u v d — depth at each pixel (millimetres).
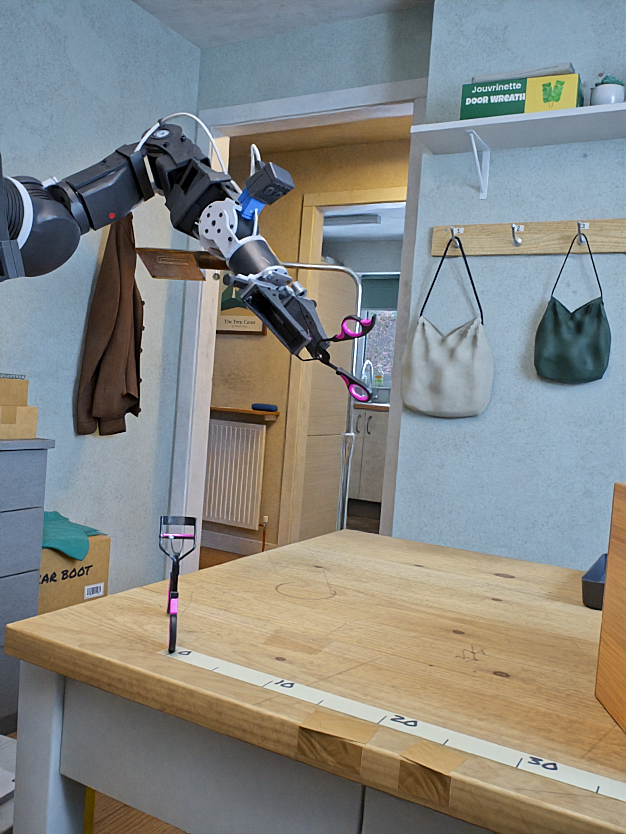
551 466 2032
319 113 2689
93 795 956
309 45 2713
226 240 871
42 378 2412
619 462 1947
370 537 1219
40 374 2403
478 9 2145
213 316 3020
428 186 2216
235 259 870
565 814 430
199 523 3054
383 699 571
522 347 2075
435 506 2196
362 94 2589
